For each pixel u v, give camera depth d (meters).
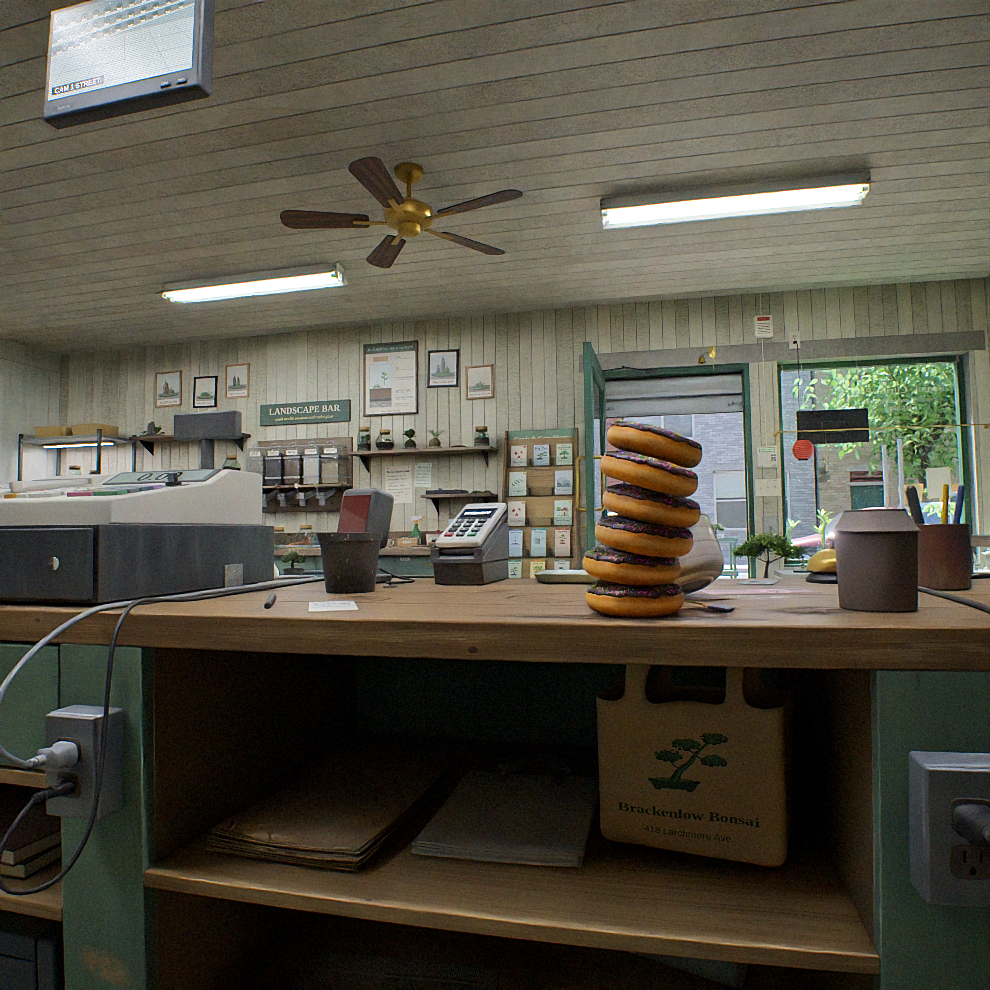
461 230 3.710
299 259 4.066
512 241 3.868
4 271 4.106
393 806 0.933
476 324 5.216
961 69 2.358
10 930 0.864
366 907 0.726
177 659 0.866
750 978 0.979
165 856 0.829
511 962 1.033
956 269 4.286
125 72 1.223
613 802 0.809
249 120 2.657
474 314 5.178
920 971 0.602
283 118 2.652
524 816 0.914
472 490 5.159
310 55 2.292
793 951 0.628
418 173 3.034
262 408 5.575
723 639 0.658
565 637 0.692
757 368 4.736
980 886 0.556
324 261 4.105
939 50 2.263
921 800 0.579
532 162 3.018
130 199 3.266
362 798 0.962
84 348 5.893
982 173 3.084
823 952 0.623
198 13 1.194
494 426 5.145
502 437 5.127
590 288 4.641
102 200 3.265
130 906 0.793
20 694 0.844
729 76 2.426
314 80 2.426
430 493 5.014
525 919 0.692
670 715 0.792
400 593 1.037
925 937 0.603
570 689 1.273
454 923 0.703
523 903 0.723
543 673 1.286
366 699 1.363
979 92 2.486
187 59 1.193
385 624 0.737
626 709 0.804
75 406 6.039
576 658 0.689
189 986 0.858
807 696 0.946
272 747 1.070
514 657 0.703
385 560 4.619
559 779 1.040
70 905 0.813
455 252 4.007
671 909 0.705
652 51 2.296
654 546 0.701
